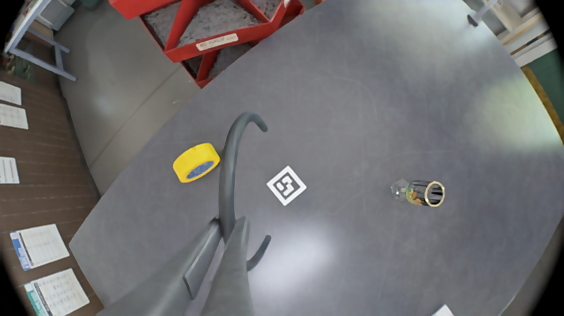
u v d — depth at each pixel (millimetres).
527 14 676
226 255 63
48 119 1088
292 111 519
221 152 523
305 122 514
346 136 503
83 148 1360
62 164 1051
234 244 70
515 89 468
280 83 529
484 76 484
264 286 481
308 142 509
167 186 526
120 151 1318
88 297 688
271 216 498
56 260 656
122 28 1458
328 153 502
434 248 453
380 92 507
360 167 493
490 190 451
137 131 1319
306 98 520
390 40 519
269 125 520
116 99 1369
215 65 968
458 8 514
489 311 401
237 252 65
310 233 487
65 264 691
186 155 417
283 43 541
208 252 72
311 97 519
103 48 1456
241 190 510
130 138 1319
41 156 894
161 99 1326
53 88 1329
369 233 475
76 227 903
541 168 430
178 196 521
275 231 494
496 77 479
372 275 462
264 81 533
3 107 700
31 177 755
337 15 539
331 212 488
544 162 430
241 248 68
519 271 403
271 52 540
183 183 523
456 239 449
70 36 1562
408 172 481
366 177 490
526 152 445
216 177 517
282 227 493
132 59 1396
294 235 489
